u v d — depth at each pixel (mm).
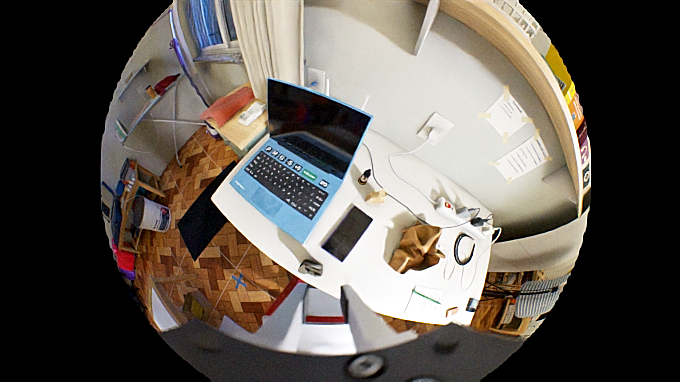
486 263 345
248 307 616
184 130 1020
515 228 413
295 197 360
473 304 247
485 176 385
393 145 524
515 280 588
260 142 438
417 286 300
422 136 439
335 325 222
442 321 238
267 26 186
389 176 456
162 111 593
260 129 449
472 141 335
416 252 313
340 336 206
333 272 303
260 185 358
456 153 409
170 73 452
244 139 400
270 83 286
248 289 693
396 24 200
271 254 296
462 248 371
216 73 696
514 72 111
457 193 478
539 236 195
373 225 375
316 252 320
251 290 696
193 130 1161
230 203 329
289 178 381
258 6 125
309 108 293
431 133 383
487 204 468
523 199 295
